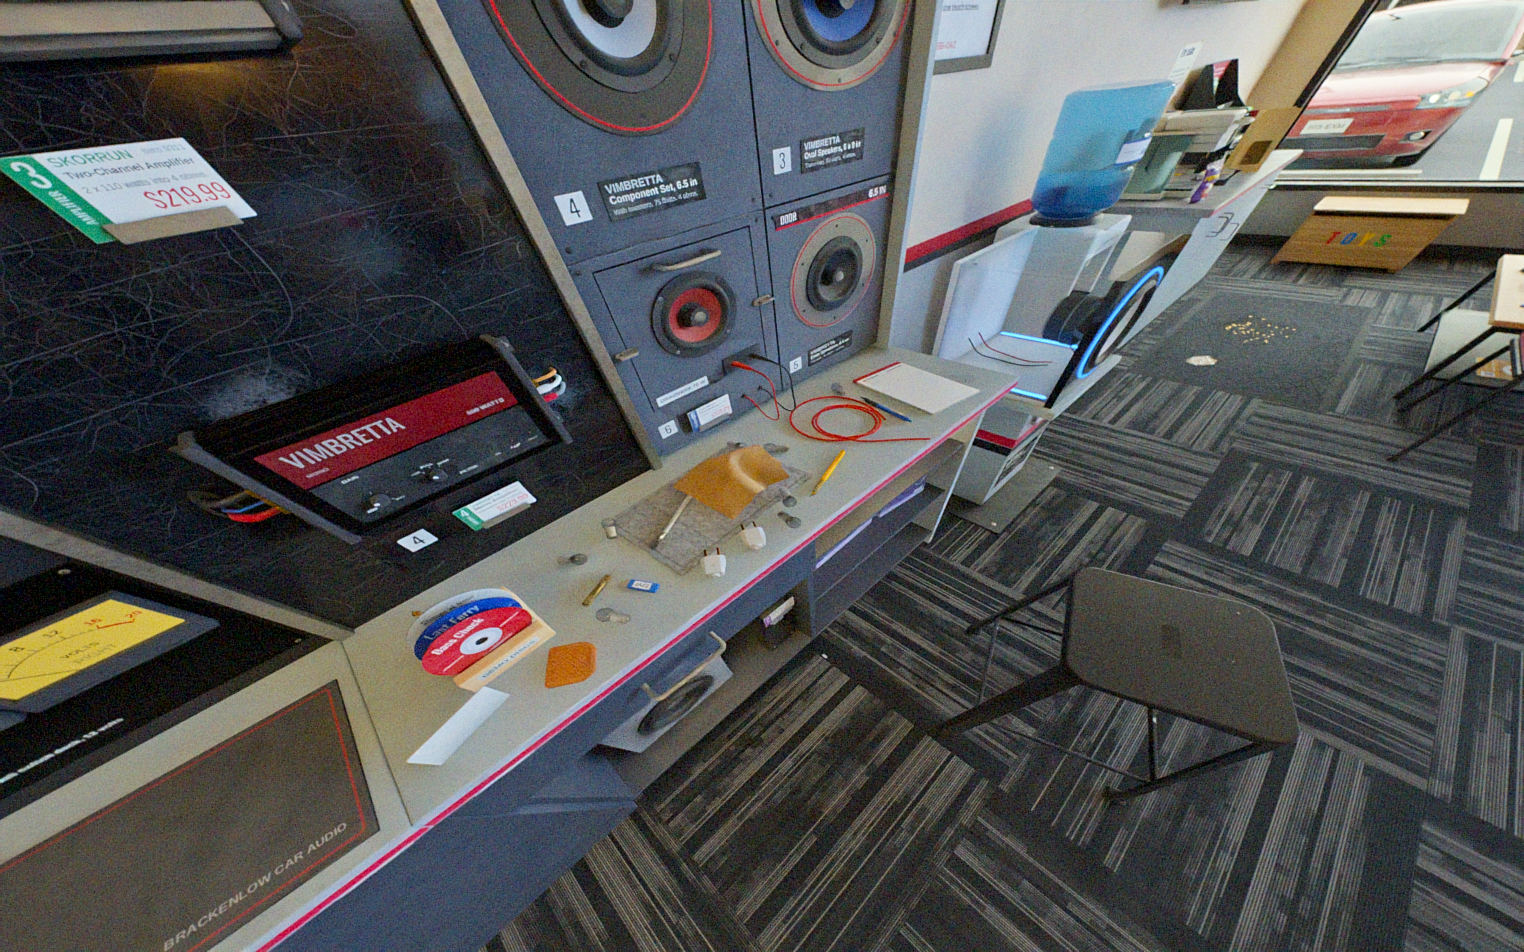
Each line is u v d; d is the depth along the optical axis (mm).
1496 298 1782
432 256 457
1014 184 1692
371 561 603
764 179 655
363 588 619
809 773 1126
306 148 364
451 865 594
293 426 425
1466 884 871
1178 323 2688
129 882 440
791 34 557
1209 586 1394
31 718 460
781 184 679
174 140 315
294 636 590
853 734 1183
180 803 490
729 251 688
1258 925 859
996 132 1432
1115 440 1954
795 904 948
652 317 665
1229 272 3176
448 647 511
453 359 488
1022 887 932
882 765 1123
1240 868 920
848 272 906
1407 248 2797
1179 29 1829
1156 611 768
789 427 919
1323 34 2720
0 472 359
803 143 660
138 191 318
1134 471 1801
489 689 514
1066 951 859
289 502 455
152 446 406
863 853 999
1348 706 1115
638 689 657
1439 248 2972
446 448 527
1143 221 1911
